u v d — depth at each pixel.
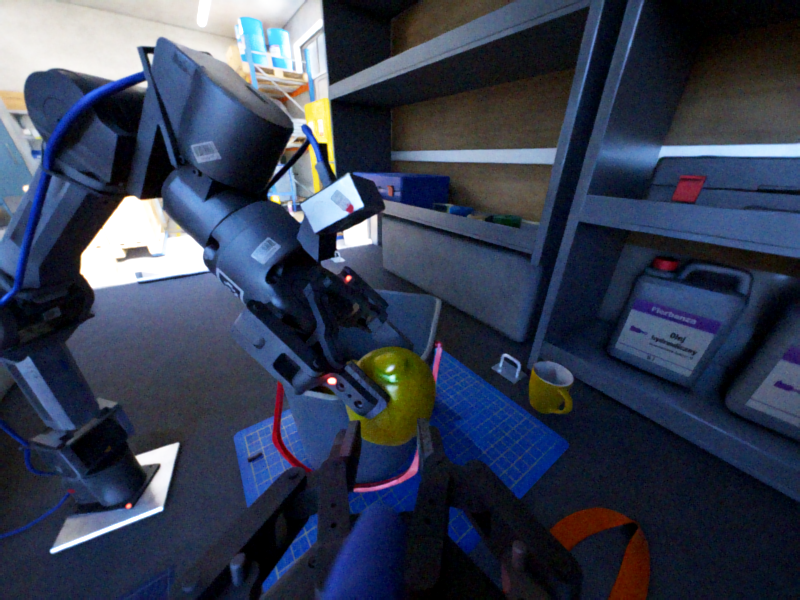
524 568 0.097
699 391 0.669
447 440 0.615
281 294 0.186
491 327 1.010
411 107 1.490
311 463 0.550
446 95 1.257
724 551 0.449
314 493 0.133
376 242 1.984
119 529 0.461
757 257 0.675
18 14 4.906
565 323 0.822
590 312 0.922
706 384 0.690
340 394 0.180
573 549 0.448
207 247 0.193
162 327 1.003
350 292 0.237
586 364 0.691
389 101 1.411
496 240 0.813
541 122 0.990
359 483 0.526
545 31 0.624
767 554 0.446
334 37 1.317
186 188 0.193
